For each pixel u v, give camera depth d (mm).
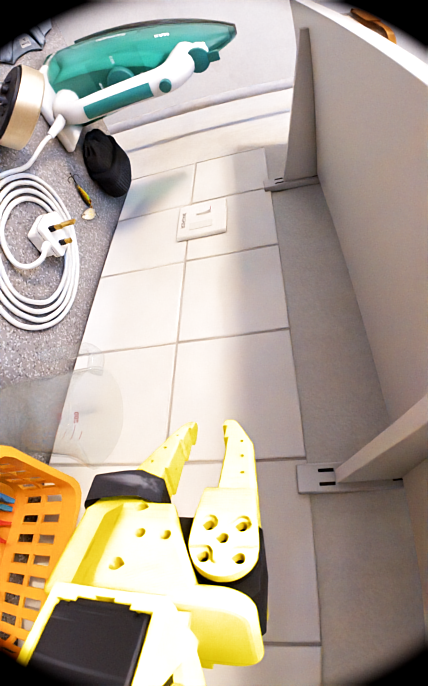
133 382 401
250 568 81
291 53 733
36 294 387
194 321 429
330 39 269
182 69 371
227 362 381
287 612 240
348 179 325
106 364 428
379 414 311
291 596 246
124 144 843
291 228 485
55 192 429
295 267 441
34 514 305
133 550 86
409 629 212
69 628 59
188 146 729
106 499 120
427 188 160
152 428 361
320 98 381
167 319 443
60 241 396
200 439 339
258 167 592
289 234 479
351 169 306
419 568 224
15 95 271
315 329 381
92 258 520
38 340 383
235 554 83
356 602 235
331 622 232
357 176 290
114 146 537
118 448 358
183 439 154
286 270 442
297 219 493
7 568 275
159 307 459
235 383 364
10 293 339
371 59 189
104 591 66
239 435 150
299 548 264
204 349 400
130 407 383
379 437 196
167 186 638
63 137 446
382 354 293
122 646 55
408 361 228
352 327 370
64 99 408
